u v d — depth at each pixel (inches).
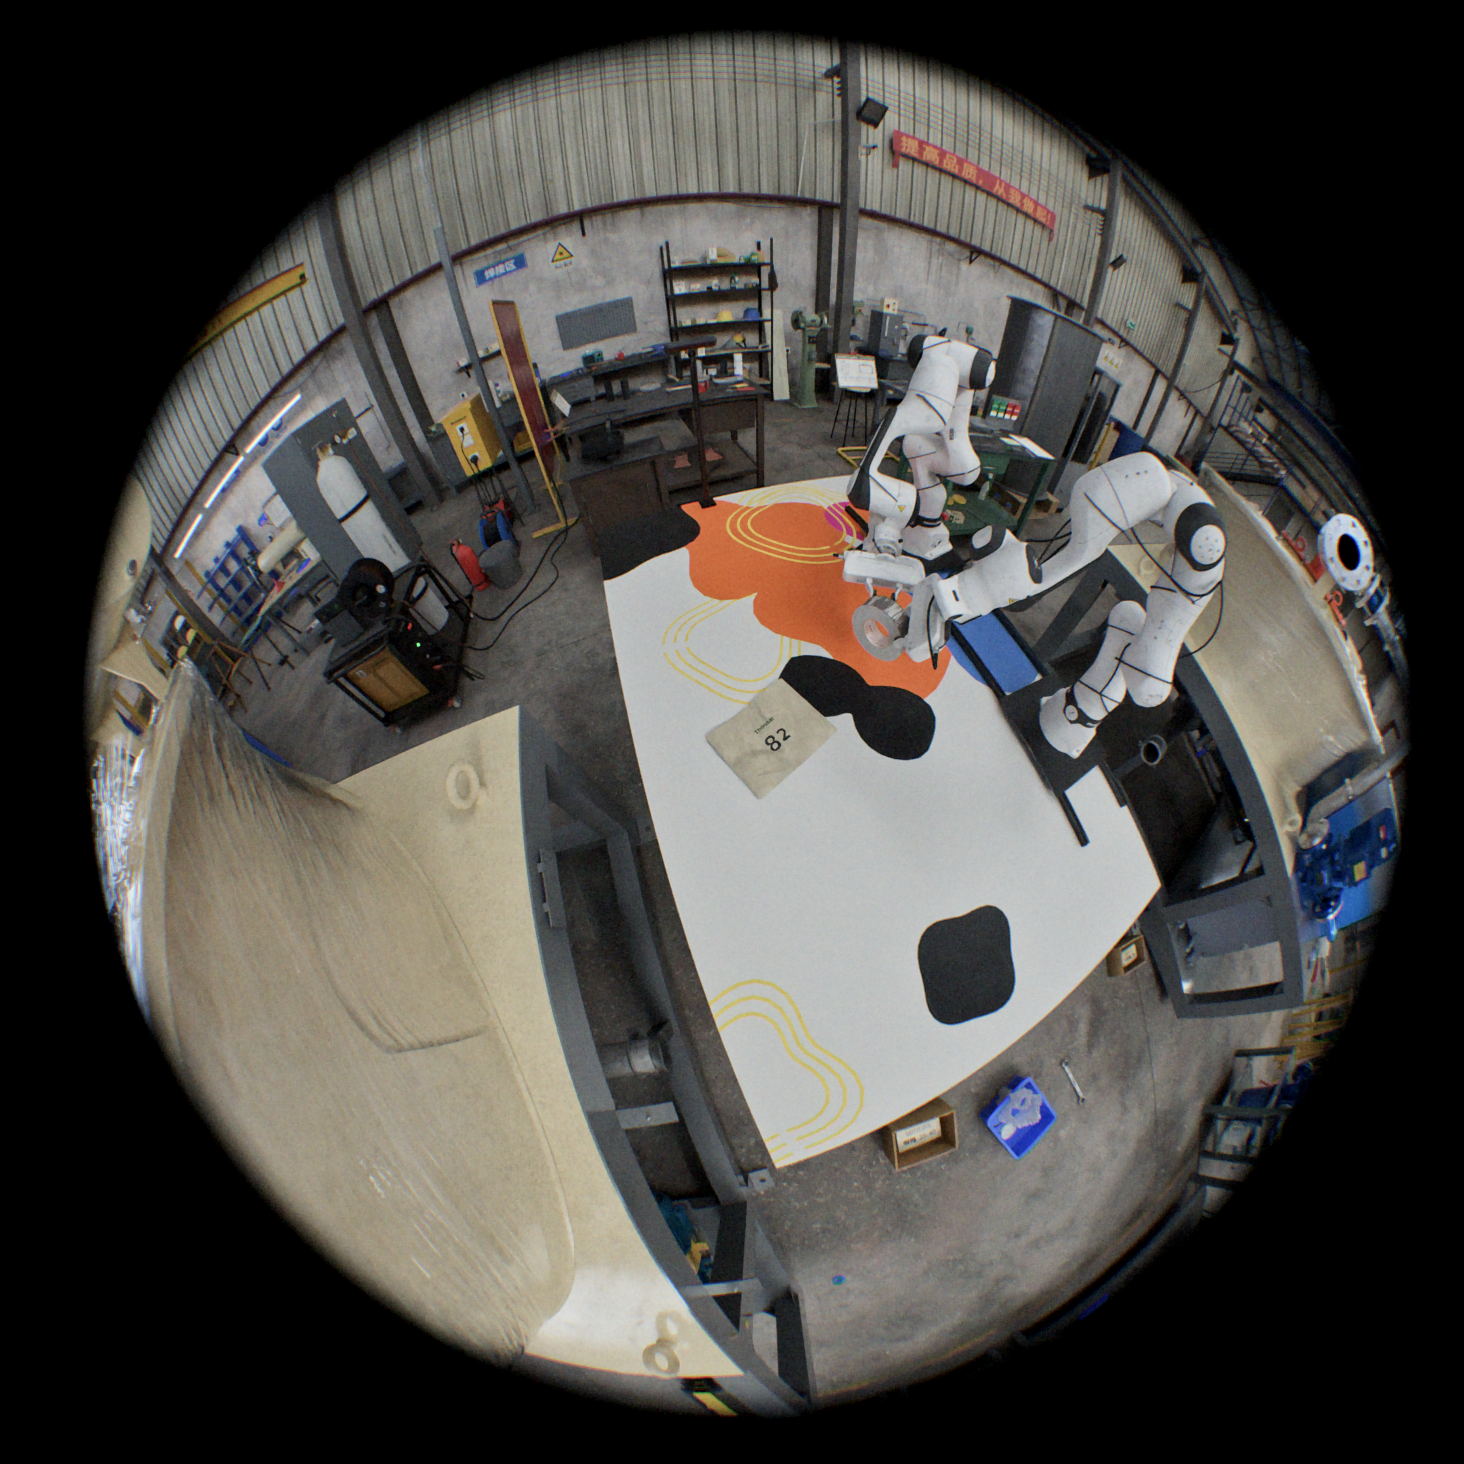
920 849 28.82
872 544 33.14
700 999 46.16
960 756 32.60
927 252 94.87
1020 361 60.95
